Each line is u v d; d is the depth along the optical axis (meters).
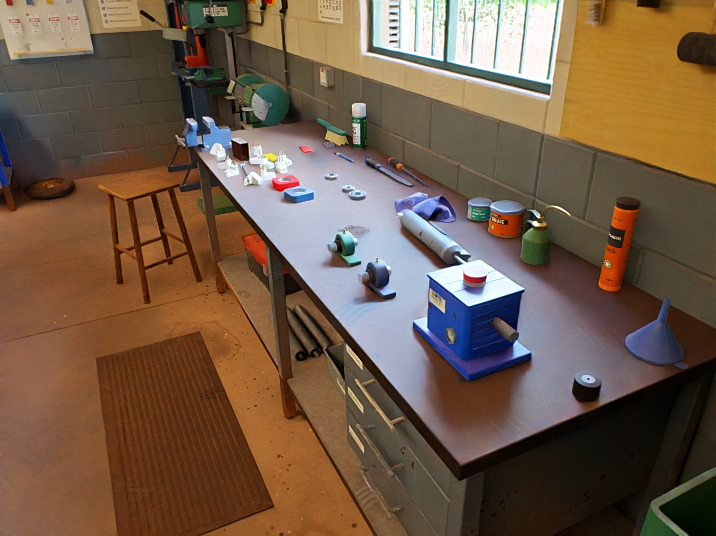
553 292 1.435
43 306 3.164
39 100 4.745
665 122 1.260
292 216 1.912
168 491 2.010
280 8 3.218
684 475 1.464
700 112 1.183
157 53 4.987
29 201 4.642
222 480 2.045
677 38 1.193
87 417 2.364
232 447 2.186
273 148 2.648
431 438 1.020
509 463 1.147
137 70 4.974
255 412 2.370
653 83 1.265
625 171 1.419
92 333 2.916
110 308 3.131
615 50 1.334
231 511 1.927
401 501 1.347
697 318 1.330
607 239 1.519
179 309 3.107
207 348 2.780
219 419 2.325
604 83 1.382
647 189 1.374
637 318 1.323
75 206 4.521
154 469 2.100
